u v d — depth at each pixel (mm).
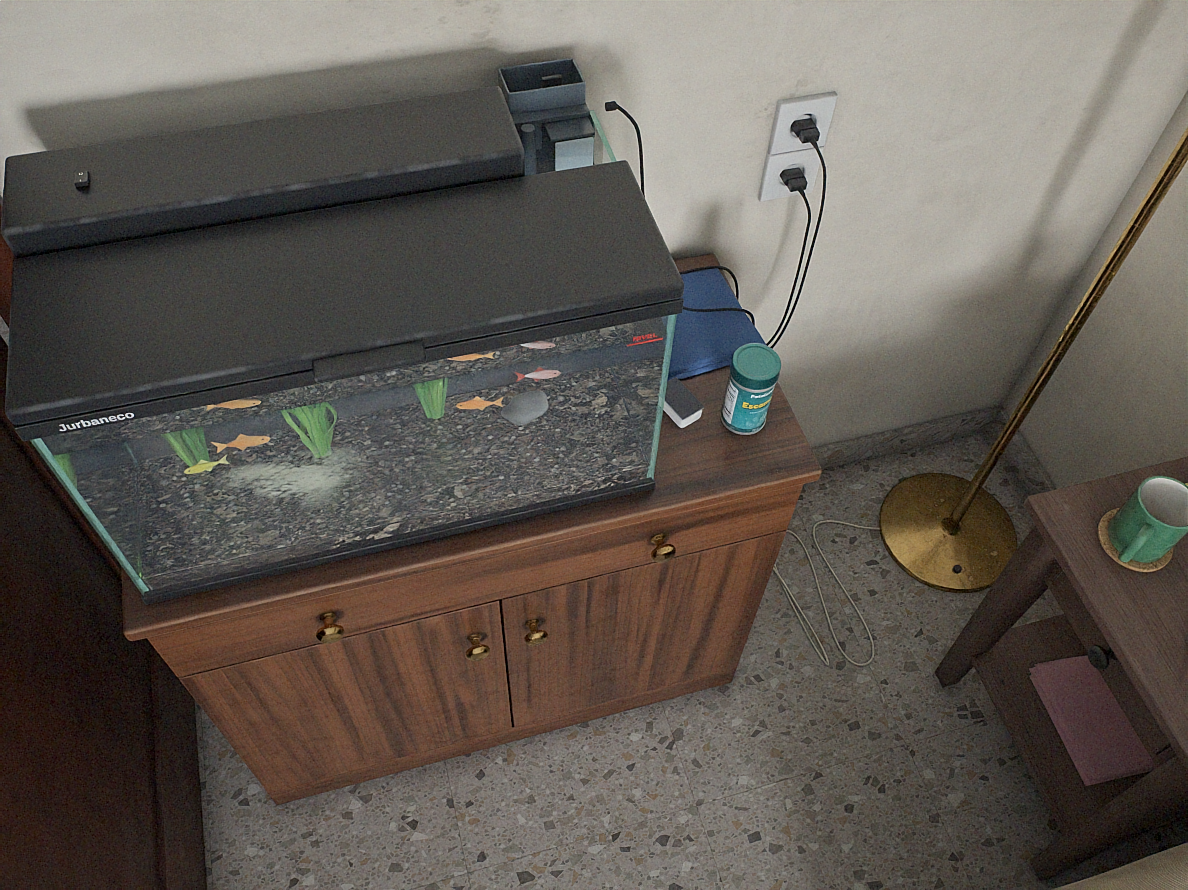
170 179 984
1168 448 1735
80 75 1041
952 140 1484
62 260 955
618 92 1248
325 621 1238
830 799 1760
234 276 951
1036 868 1696
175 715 1670
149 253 964
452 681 1512
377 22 1086
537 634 1400
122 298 930
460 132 1040
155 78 1066
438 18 1103
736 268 1575
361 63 1119
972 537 2055
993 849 1722
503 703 1639
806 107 1339
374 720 1546
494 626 1403
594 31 1170
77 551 1380
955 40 1334
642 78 1241
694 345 1390
